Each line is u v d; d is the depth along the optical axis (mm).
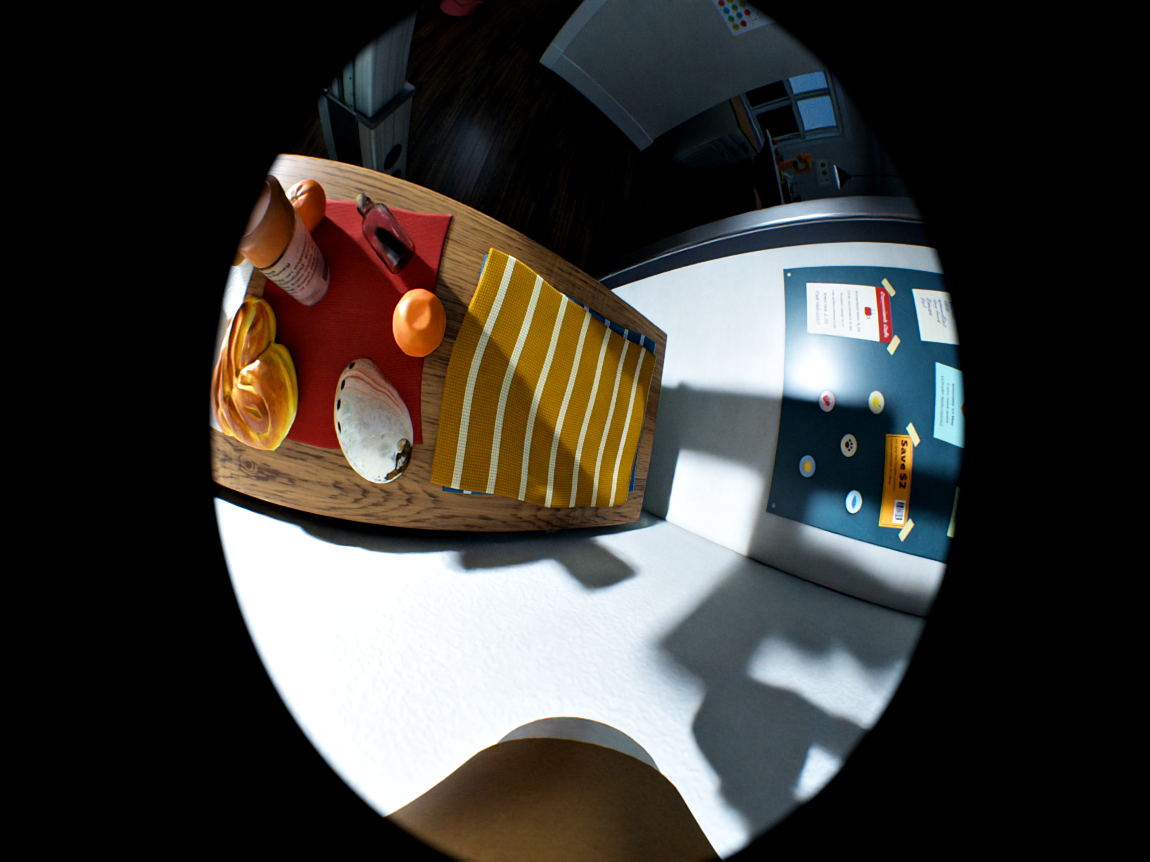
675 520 658
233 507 88
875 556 248
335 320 187
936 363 155
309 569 134
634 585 339
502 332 324
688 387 682
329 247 163
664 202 1813
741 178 2438
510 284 320
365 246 195
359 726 60
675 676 181
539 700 142
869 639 152
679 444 683
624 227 1548
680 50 721
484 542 352
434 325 229
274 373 119
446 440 289
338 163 138
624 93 1132
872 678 93
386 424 225
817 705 107
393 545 251
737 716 128
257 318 94
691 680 176
